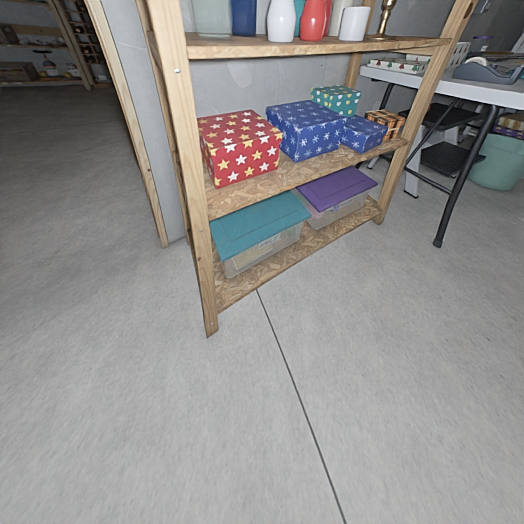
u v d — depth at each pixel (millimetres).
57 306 809
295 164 711
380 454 588
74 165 1477
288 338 728
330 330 750
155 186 833
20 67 2734
